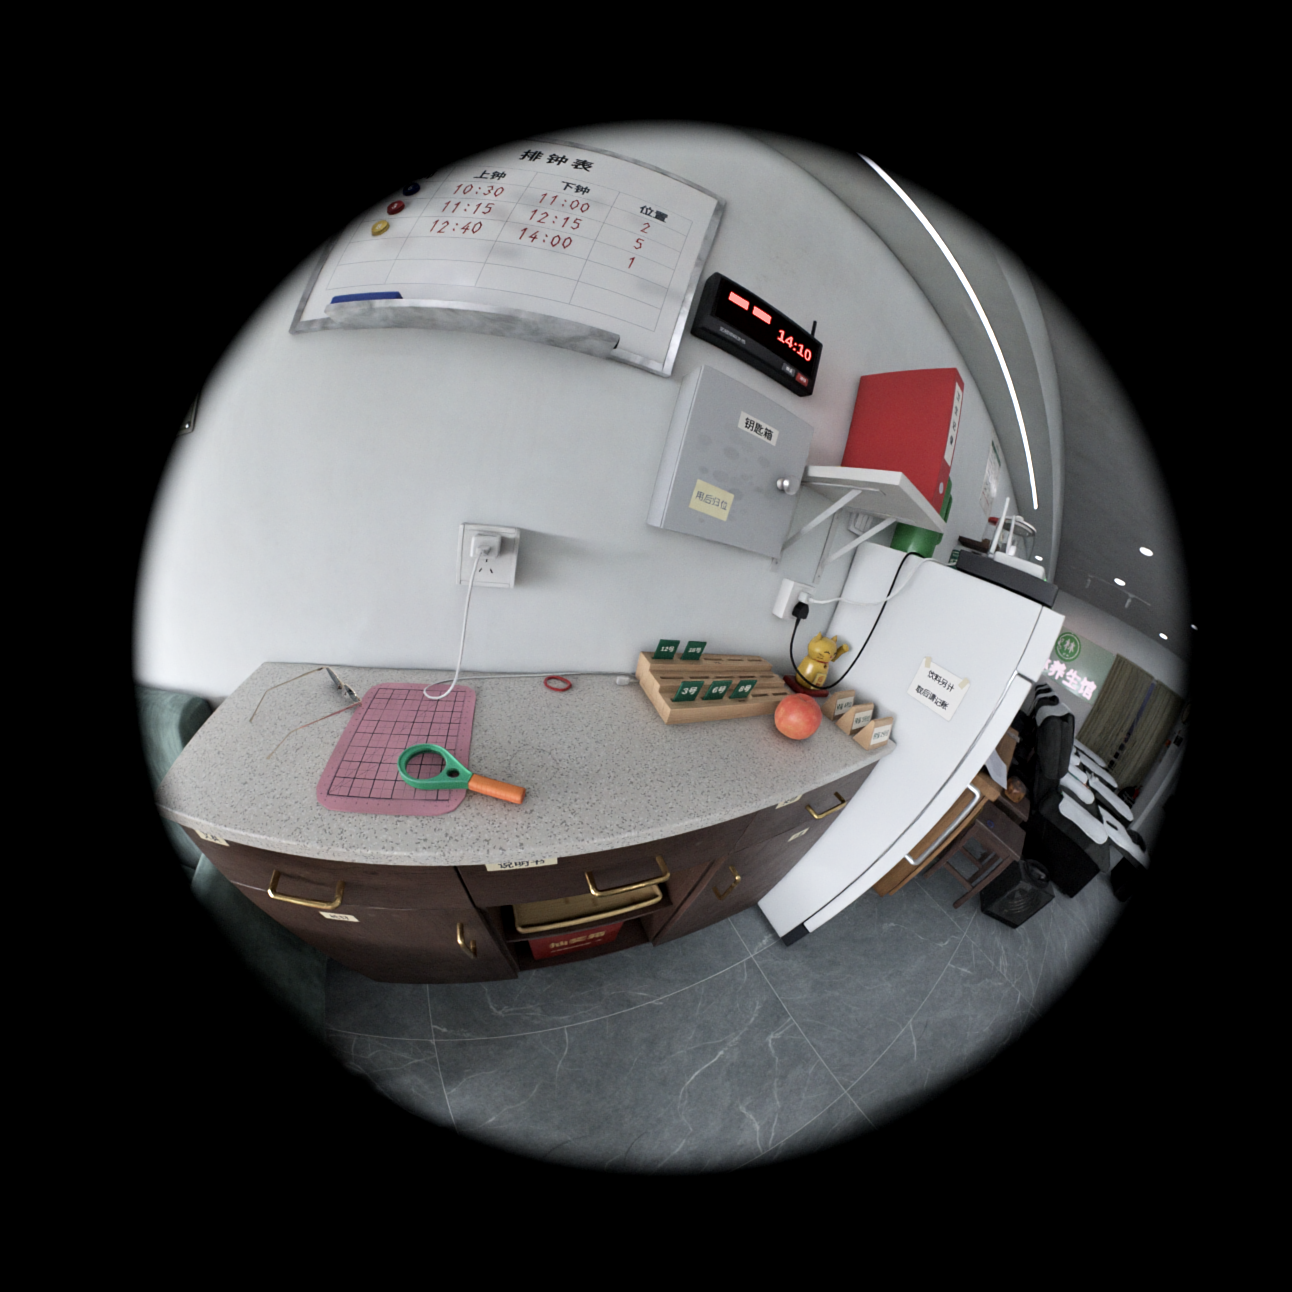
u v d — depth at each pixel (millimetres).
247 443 154
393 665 415
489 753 336
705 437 395
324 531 284
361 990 301
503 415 334
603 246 233
